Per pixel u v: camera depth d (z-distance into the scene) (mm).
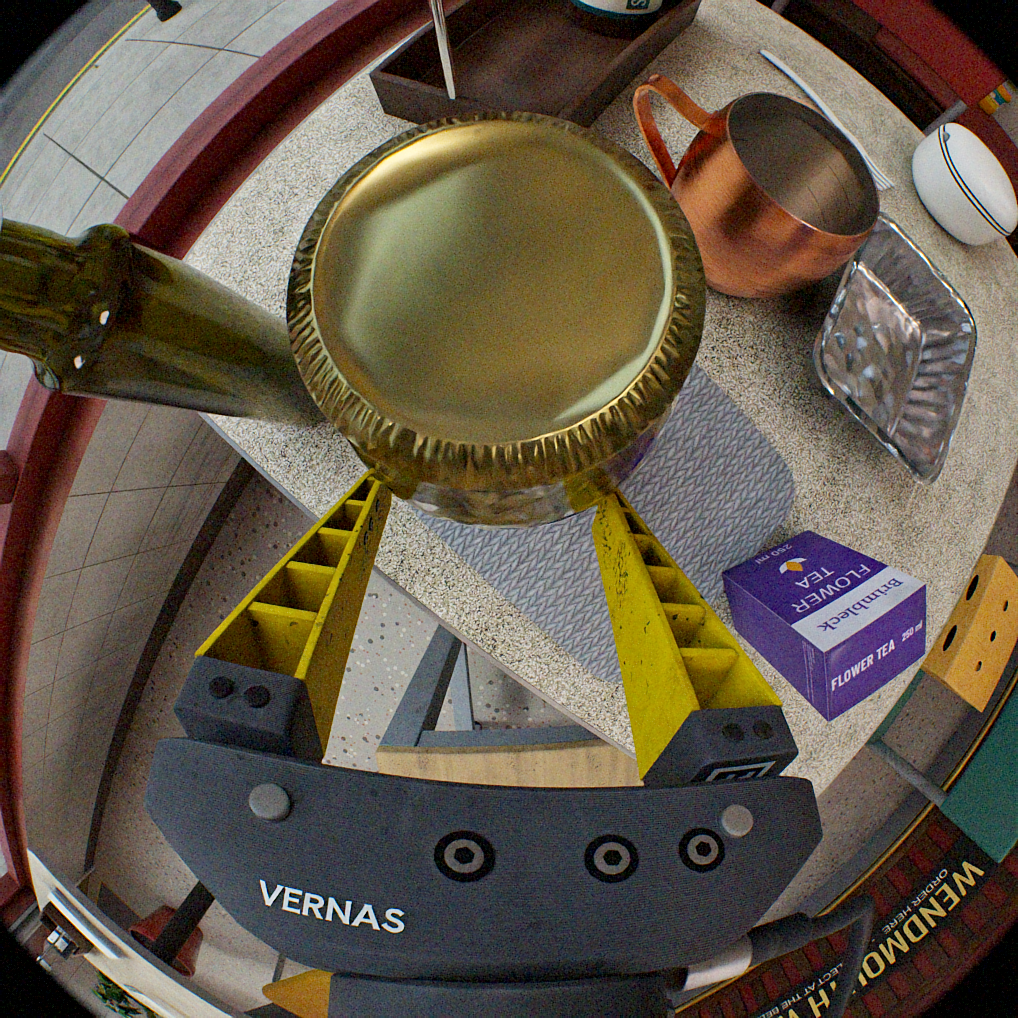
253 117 399
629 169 69
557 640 272
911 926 601
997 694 953
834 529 267
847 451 263
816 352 214
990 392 254
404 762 435
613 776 432
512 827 56
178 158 377
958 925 437
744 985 929
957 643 354
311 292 71
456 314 72
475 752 436
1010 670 947
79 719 755
